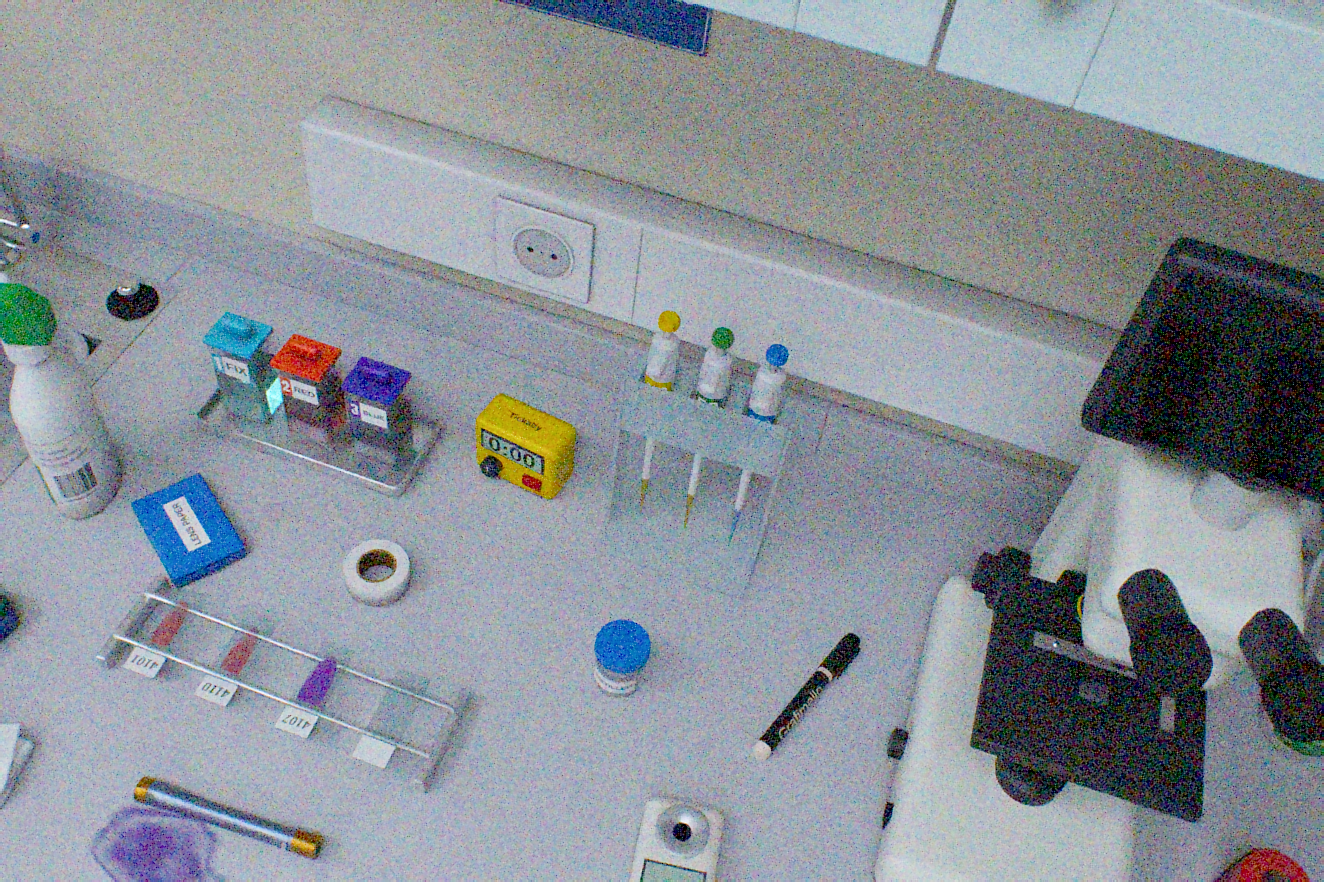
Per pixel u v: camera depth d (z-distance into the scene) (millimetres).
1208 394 554
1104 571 612
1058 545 800
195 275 1149
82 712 848
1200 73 425
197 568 919
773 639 949
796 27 465
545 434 978
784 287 908
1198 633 520
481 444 998
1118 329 892
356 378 955
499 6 867
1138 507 616
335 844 806
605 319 1066
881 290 889
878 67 803
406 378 961
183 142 1080
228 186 1103
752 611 964
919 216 879
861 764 886
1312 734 516
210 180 1105
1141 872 851
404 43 919
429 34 905
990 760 835
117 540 945
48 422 866
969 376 911
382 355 1106
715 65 844
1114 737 710
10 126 1144
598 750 872
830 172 877
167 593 919
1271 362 530
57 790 809
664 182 934
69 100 1089
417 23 901
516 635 927
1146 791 688
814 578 992
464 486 1017
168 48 1003
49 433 872
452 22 890
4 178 1032
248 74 994
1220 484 594
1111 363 567
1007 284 896
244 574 937
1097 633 638
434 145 948
